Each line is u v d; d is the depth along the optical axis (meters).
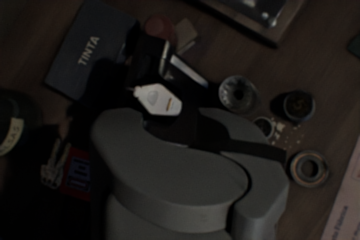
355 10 0.390
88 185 0.426
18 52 0.488
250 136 0.202
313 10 0.400
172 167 0.172
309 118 0.390
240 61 0.415
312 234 0.381
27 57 0.484
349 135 0.381
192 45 0.430
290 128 0.396
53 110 0.468
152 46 0.306
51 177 0.455
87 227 0.432
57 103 0.468
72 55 0.451
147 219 0.157
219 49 0.422
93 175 0.199
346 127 0.382
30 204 0.465
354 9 0.390
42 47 0.480
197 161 0.177
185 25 0.418
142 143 0.189
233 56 0.418
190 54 0.430
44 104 0.472
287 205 0.390
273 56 0.407
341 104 0.385
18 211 0.468
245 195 0.162
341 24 0.392
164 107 0.321
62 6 0.478
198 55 0.428
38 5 0.487
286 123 0.397
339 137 0.383
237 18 0.402
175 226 0.152
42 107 0.472
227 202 0.152
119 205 0.167
